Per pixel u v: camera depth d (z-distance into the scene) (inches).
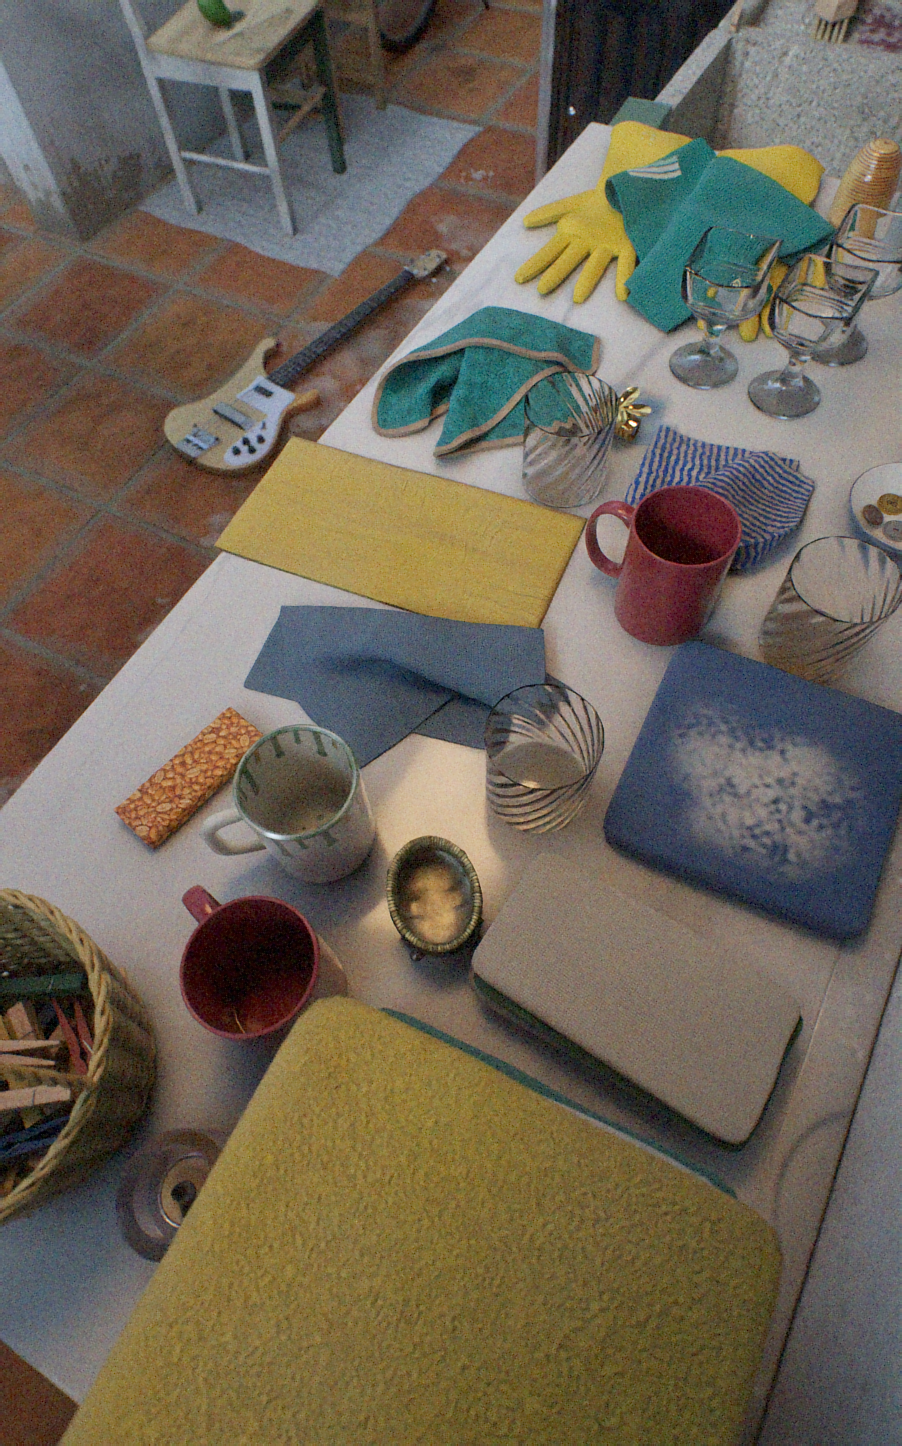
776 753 22.37
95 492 78.77
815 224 32.73
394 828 22.58
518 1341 11.42
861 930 20.03
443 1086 12.96
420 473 28.78
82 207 96.62
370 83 109.04
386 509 28.09
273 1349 11.44
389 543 27.35
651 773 22.15
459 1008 20.22
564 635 25.39
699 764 22.27
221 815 19.35
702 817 21.53
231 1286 11.79
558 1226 11.98
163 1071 19.82
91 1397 11.46
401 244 95.85
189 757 23.28
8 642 70.67
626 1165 12.33
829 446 28.72
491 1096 12.81
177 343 89.04
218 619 26.29
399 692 24.52
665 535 24.77
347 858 20.86
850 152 48.93
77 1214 18.45
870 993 19.96
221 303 92.07
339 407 82.97
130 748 24.16
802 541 26.75
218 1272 11.87
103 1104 16.09
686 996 18.44
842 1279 15.90
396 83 114.10
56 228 98.85
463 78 113.87
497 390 29.62
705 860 20.90
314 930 17.64
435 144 105.86
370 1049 13.33
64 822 23.11
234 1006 20.37
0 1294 17.79
